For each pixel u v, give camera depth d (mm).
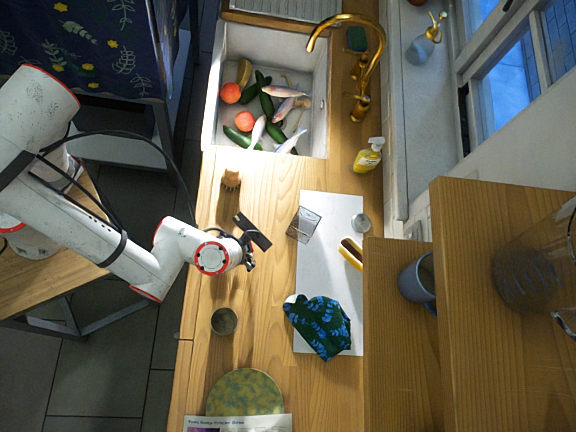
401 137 1361
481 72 1368
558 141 719
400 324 836
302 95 1890
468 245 578
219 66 1607
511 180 829
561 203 627
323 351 1284
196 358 1227
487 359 531
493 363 531
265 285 1328
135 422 1943
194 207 2313
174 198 2310
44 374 1943
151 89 1489
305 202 1439
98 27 1210
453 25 1518
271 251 1366
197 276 1301
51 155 938
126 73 1390
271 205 1417
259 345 1268
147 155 2115
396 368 807
